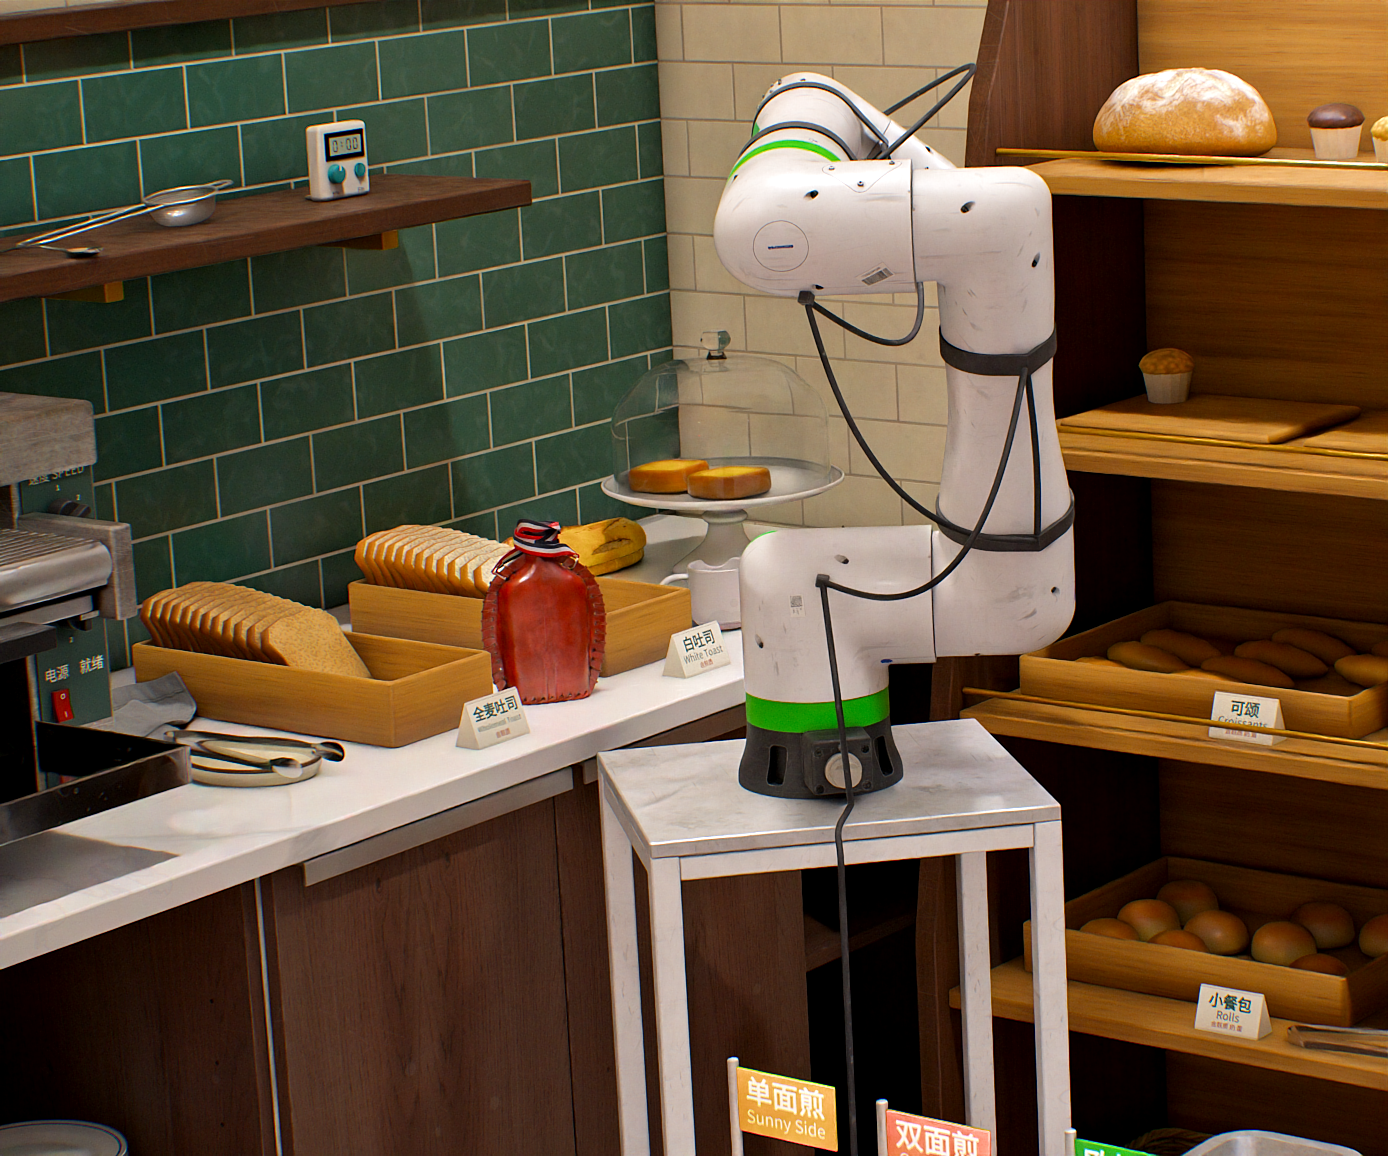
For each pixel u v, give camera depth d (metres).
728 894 4.125
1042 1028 3.636
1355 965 4.252
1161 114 4.119
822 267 3.410
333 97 4.360
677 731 3.972
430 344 4.529
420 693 3.826
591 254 4.747
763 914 4.179
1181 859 4.502
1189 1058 4.624
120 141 4.108
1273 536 4.407
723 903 4.120
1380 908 4.356
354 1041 3.675
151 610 4.007
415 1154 3.761
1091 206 4.331
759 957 4.180
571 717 3.903
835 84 3.836
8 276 3.715
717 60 4.761
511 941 3.846
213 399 4.256
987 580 3.591
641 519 4.866
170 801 3.649
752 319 4.811
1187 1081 4.632
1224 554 4.450
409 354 4.502
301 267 4.346
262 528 4.336
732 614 4.236
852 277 3.418
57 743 3.555
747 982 4.167
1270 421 4.174
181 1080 3.666
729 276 4.819
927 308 4.652
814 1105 1.930
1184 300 4.412
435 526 4.567
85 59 4.057
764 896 4.177
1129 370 4.428
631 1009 3.878
